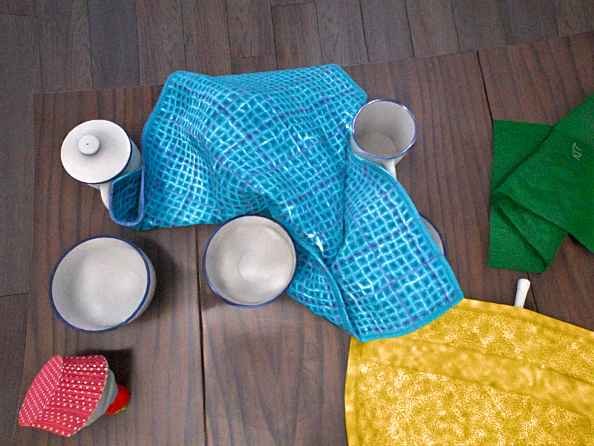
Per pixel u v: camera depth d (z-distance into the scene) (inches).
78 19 53.65
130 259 16.86
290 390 16.28
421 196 17.98
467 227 17.67
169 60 52.44
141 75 52.00
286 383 16.33
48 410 13.61
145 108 18.98
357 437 14.83
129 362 16.55
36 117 18.88
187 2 54.27
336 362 16.49
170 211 17.45
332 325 16.80
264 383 16.34
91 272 16.67
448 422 15.84
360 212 15.68
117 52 52.71
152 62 52.39
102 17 53.76
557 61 19.32
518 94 19.00
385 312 15.05
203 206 17.68
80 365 14.59
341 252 15.31
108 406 15.19
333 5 54.07
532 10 53.48
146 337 16.75
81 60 52.45
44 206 17.98
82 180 15.36
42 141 18.64
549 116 18.75
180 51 52.71
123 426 16.05
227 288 16.25
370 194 16.19
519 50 19.47
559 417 15.90
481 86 19.11
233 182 14.54
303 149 15.99
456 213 17.81
